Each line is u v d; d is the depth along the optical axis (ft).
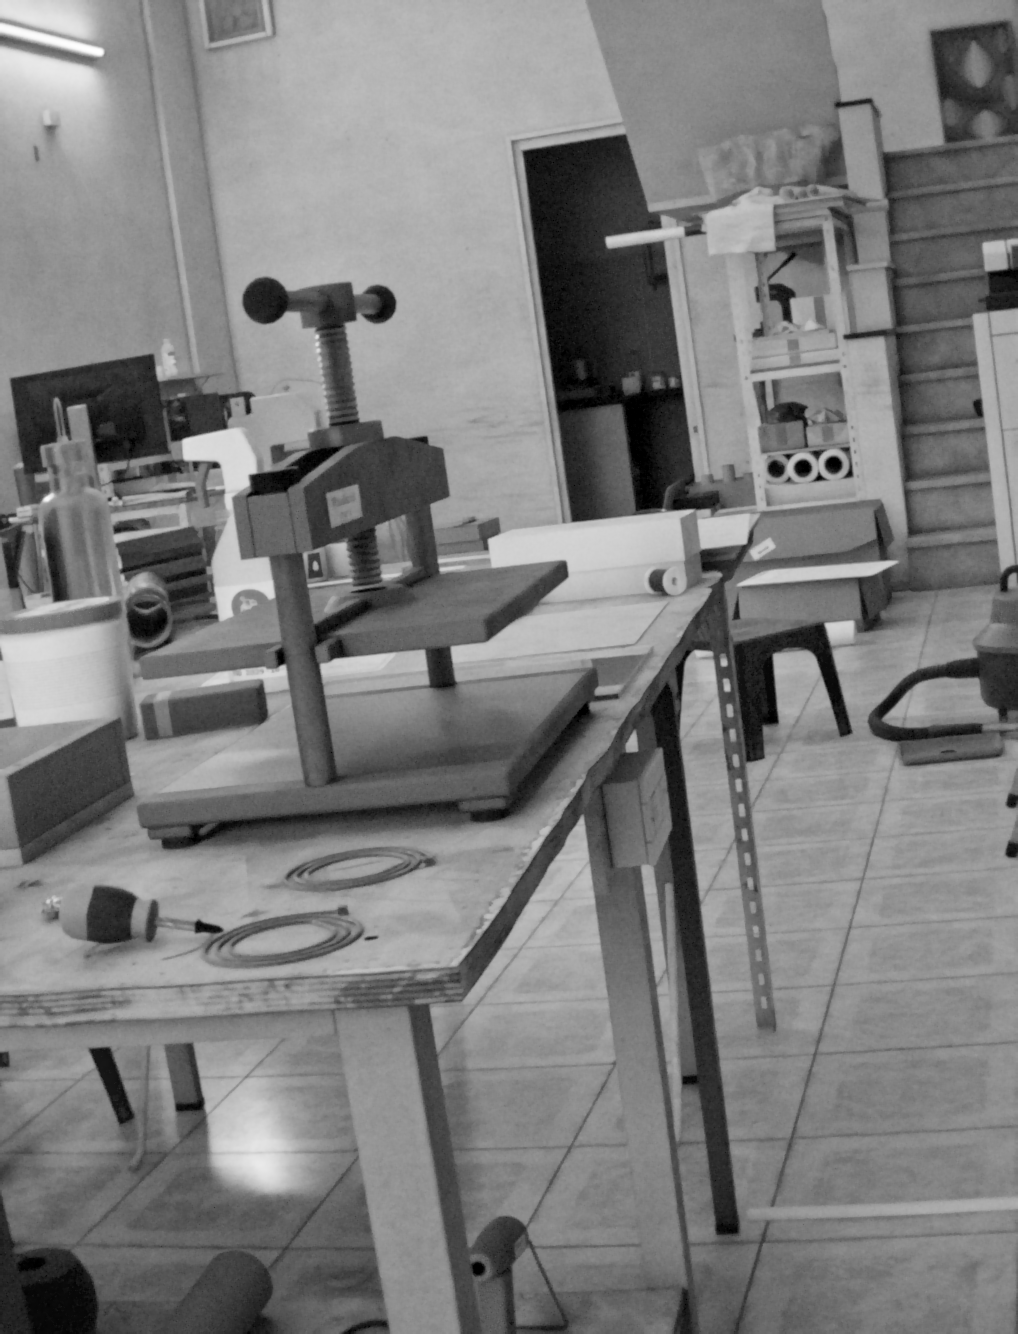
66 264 29.218
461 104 33.145
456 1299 3.227
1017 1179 7.361
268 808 3.987
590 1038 9.724
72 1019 3.117
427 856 3.630
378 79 33.417
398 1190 3.204
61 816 4.314
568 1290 7.010
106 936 3.305
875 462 24.247
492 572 4.828
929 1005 9.473
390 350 34.286
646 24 26.848
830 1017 9.521
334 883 3.568
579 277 41.084
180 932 3.394
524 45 32.682
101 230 30.470
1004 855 11.913
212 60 34.086
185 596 9.539
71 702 5.467
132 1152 8.952
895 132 31.447
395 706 4.834
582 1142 8.401
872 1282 6.719
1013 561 16.276
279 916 3.386
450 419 34.252
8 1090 10.043
